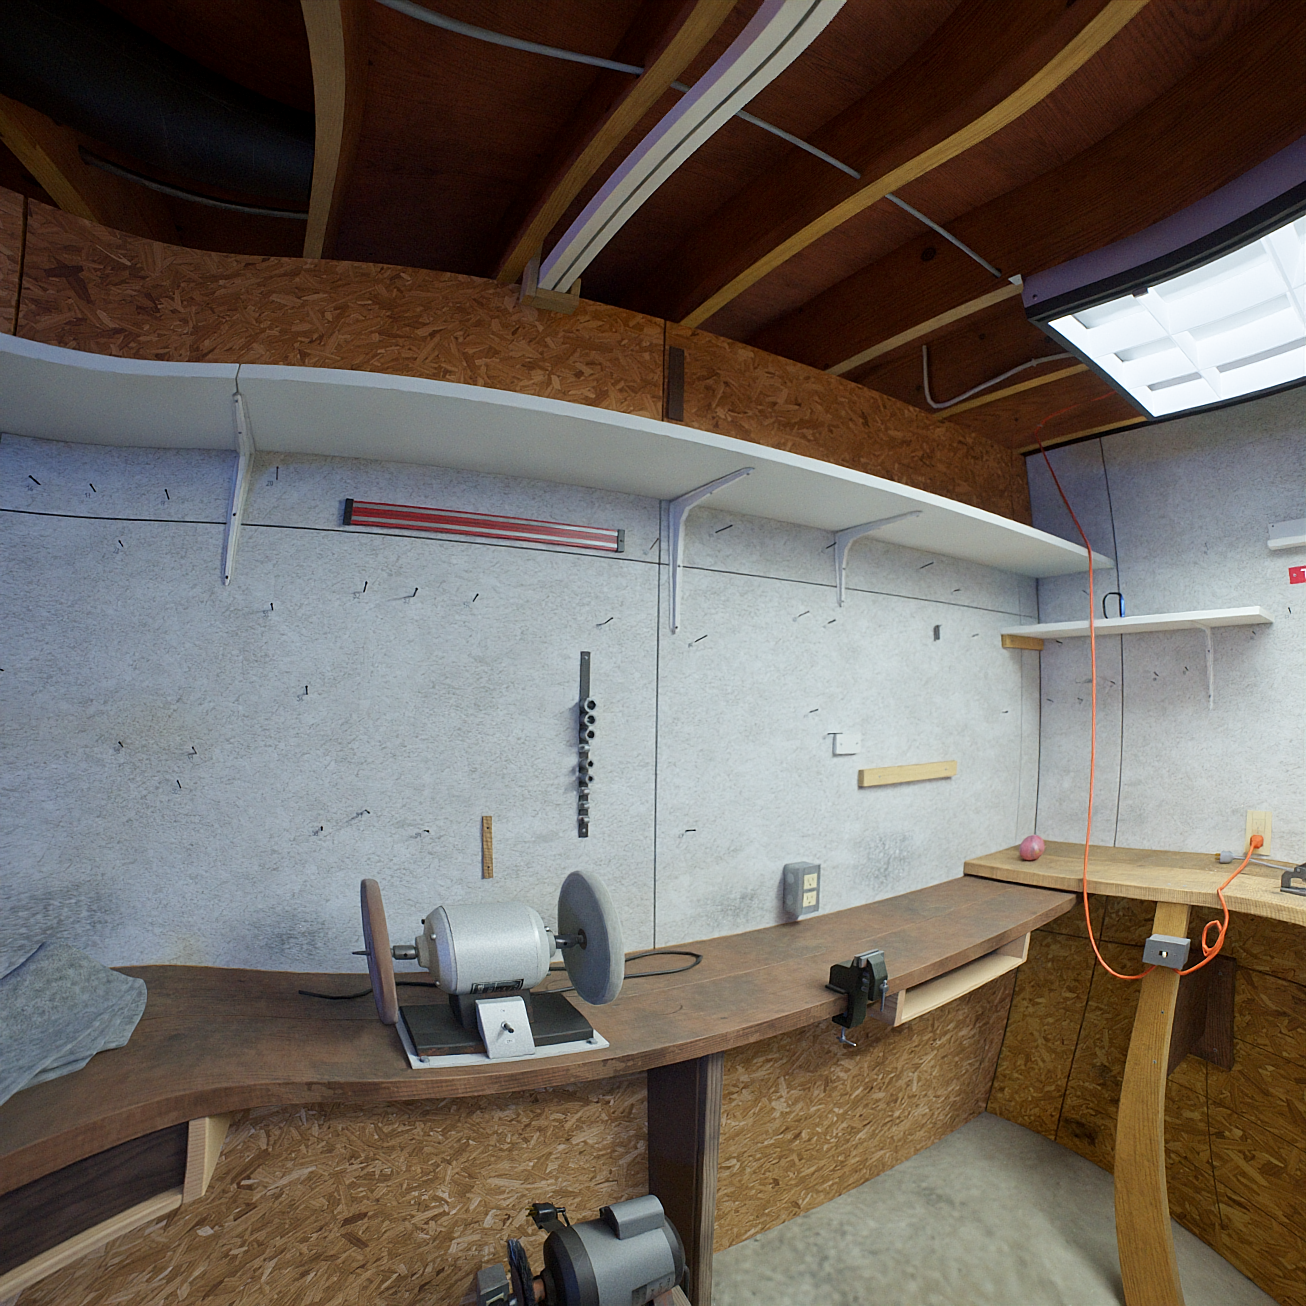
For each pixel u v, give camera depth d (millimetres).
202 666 898
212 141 687
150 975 752
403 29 721
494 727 1145
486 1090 713
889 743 1604
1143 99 792
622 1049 827
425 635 1096
